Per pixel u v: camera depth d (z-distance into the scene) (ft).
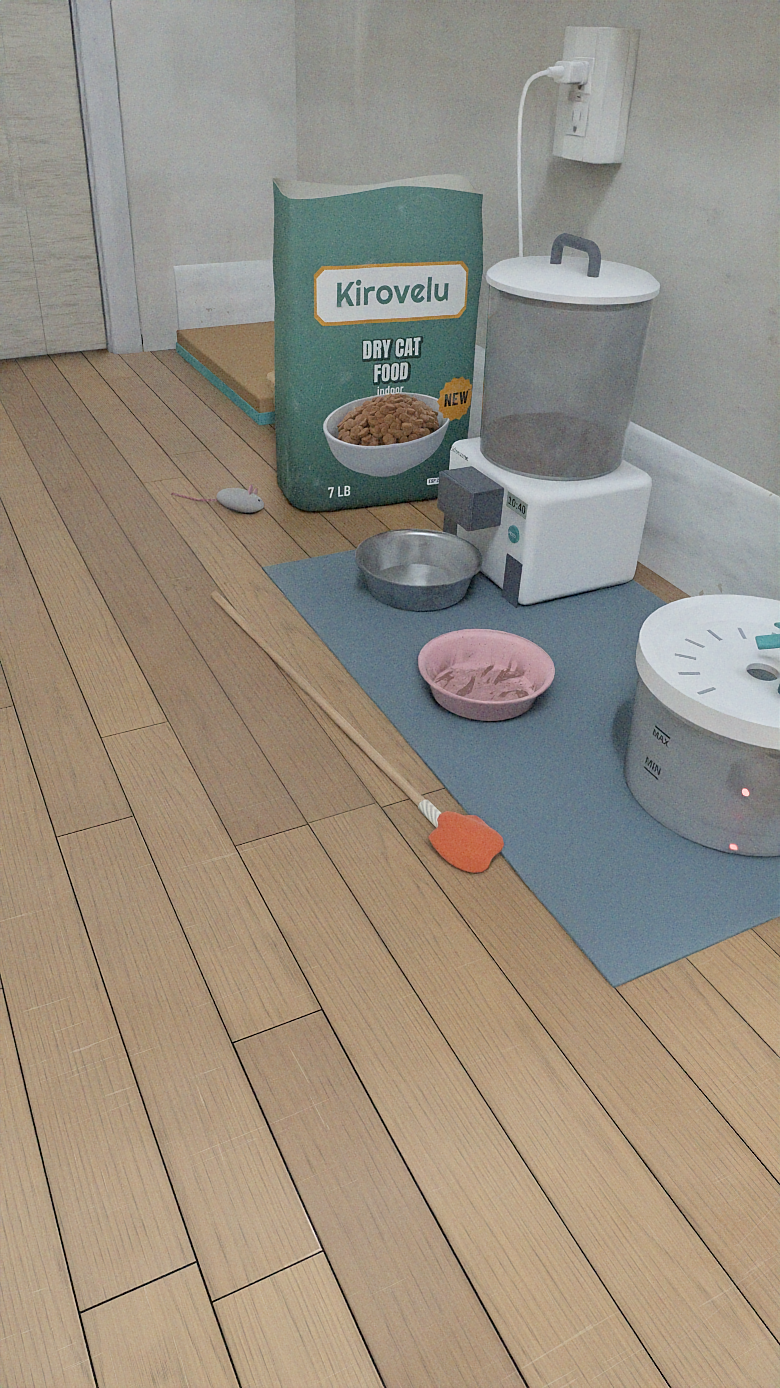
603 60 3.057
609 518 3.240
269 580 3.428
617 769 2.595
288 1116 1.751
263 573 3.470
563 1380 1.408
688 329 3.175
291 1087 1.800
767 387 2.942
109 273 5.434
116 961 2.029
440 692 2.747
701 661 2.383
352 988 1.992
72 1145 1.690
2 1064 1.817
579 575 3.316
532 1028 1.924
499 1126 1.747
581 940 2.103
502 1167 1.683
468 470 3.316
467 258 3.546
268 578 3.440
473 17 3.787
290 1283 1.512
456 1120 1.755
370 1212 1.611
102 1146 1.690
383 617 3.220
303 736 2.689
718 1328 1.471
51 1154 1.674
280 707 2.799
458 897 2.210
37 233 5.204
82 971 2.004
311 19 4.992
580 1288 1.518
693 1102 1.796
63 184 5.135
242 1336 1.446
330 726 2.731
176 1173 1.655
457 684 2.895
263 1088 1.797
